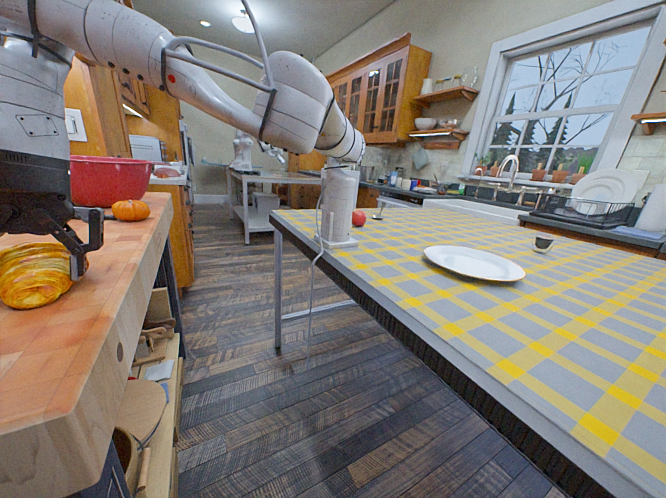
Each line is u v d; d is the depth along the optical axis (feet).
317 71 0.991
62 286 1.104
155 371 3.474
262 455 3.207
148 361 3.612
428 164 9.193
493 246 3.158
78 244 1.109
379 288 1.814
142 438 2.292
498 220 5.222
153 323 3.760
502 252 2.942
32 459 0.651
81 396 0.716
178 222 5.788
